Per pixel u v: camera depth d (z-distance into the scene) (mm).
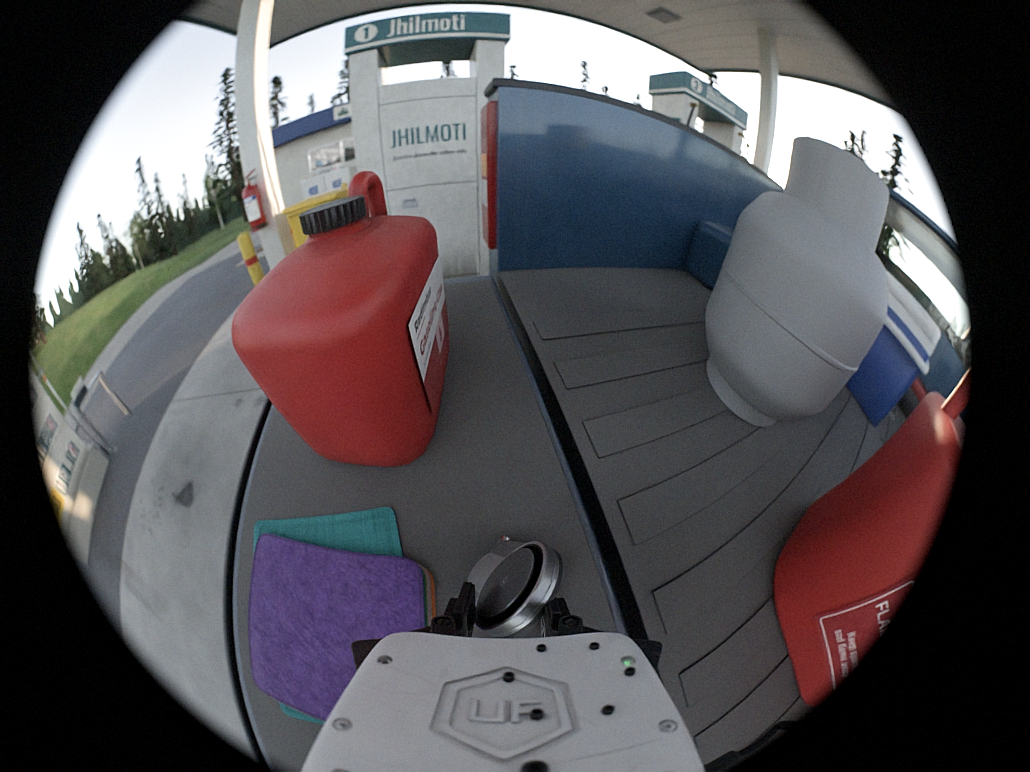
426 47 940
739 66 1371
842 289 118
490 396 384
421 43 867
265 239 1582
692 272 746
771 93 912
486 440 331
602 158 525
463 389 393
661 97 1438
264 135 1055
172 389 1325
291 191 4666
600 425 345
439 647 57
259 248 4809
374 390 203
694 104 1199
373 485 277
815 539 105
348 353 170
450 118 1313
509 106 416
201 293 3133
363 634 141
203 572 466
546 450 320
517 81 385
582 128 467
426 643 59
